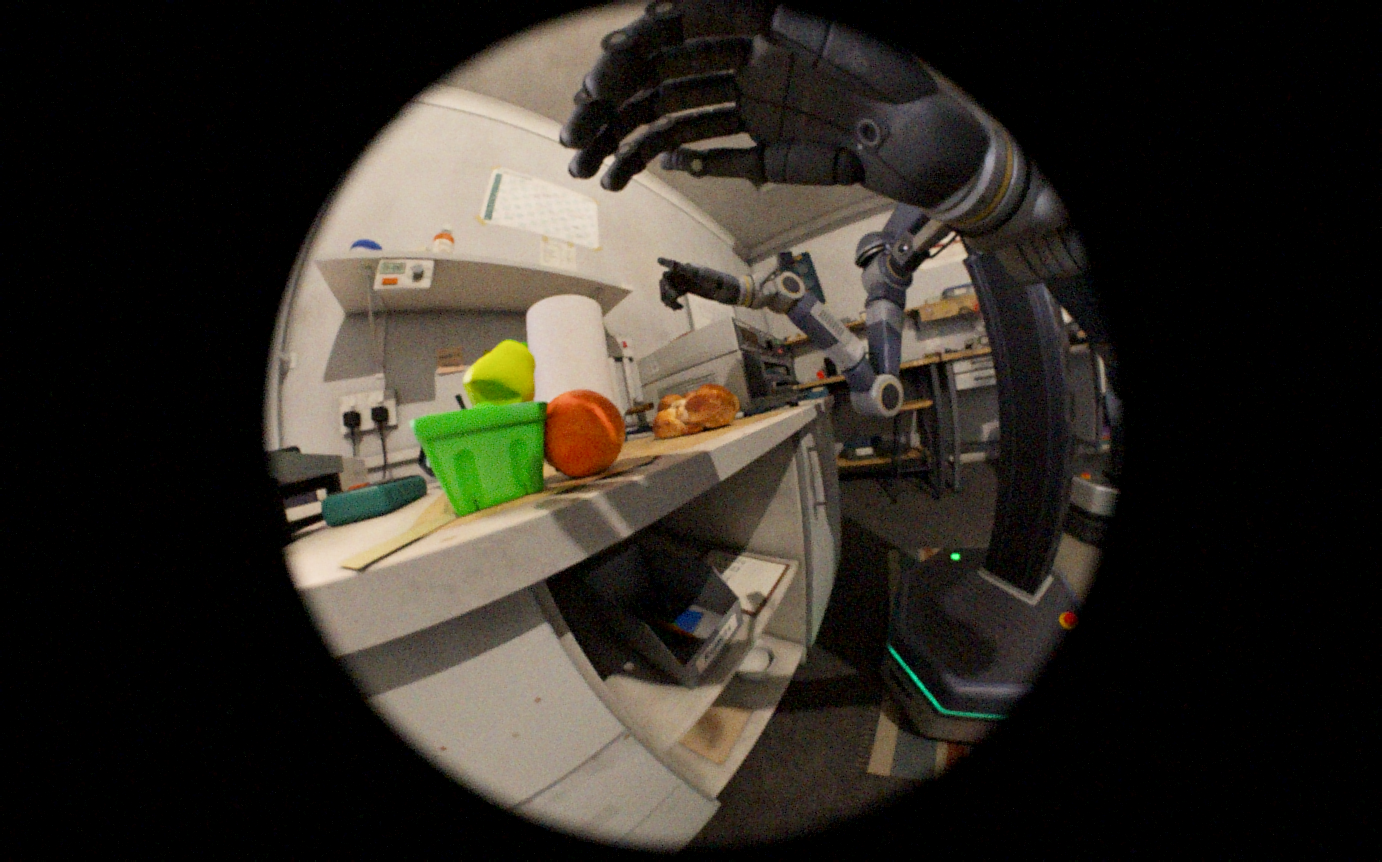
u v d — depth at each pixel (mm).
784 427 305
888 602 570
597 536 99
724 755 215
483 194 438
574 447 127
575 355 286
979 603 237
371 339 260
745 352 533
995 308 236
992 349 270
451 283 345
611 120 54
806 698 361
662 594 440
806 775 159
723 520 585
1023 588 170
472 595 54
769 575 436
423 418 66
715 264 1609
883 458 1482
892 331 384
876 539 943
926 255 113
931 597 335
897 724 187
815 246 1743
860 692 317
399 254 197
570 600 437
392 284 200
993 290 226
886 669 307
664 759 113
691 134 72
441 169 292
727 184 1228
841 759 169
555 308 274
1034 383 188
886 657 320
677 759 216
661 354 684
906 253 120
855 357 394
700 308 1327
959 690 117
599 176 832
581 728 73
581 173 67
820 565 515
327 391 173
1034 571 157
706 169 91
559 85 352
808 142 59
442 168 294
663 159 92
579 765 58
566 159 677
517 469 107
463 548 56
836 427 1967
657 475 133
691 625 337
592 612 397
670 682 229
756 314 2064
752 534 534
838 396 1916
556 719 66
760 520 515
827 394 1474
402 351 330
